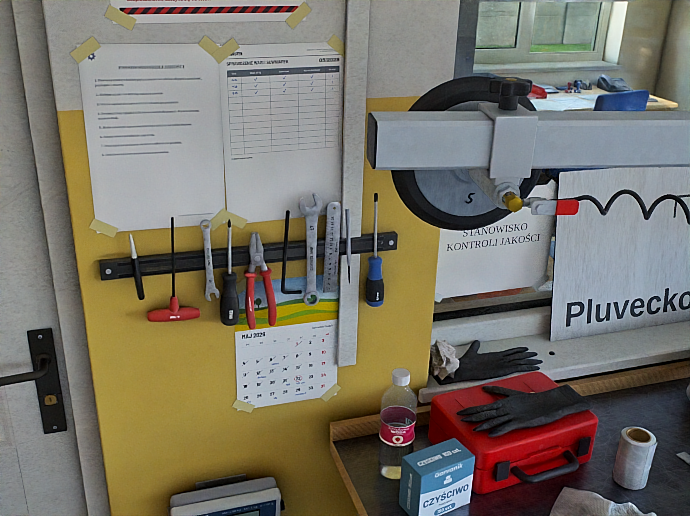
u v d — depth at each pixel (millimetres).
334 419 1499
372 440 1479
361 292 1398
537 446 1349
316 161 1264
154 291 1268
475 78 1017
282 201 1273
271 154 1233
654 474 1406
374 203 1307
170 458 1415
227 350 1359
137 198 1193
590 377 1677
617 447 1478
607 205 907
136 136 1154
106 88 1112
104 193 1174
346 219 1300
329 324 1404
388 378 1500
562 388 1460
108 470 1383
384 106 1262
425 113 905
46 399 1378
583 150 903
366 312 1419
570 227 1666
